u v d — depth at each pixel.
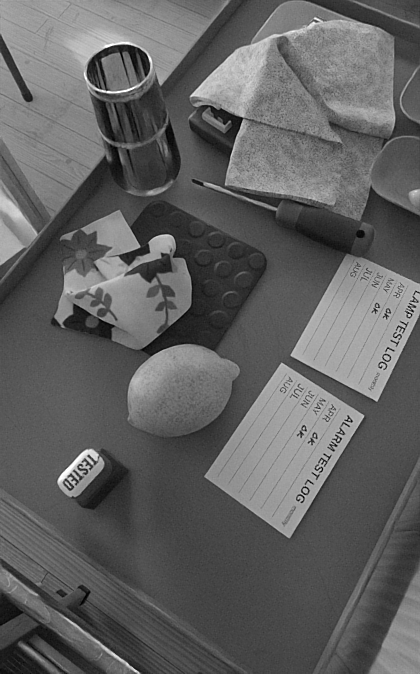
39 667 0.919
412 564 0.474
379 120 0.605
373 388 0.521
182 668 1.185
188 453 0.511
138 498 0.499
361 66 0.632
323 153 0.601
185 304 0.553
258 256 0.574
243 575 0.473
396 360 0.530
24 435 0.524
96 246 0.586
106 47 0.491
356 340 0.538
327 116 0.605
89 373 0.542
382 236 0.578
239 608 0.464
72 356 0.549
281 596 0.466
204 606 0.466
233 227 0.590
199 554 0.480
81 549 0.475
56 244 0.594
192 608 0.466
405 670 0.364
